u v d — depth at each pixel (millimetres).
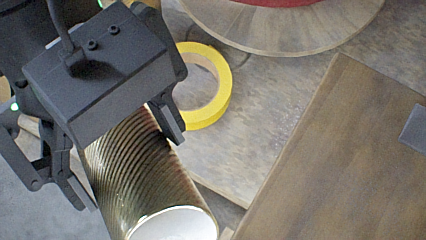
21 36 400
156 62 370
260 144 863
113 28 374
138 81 370
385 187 354
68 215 1701
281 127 871
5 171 1743
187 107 881
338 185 355
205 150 860
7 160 446
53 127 478
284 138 866
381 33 919
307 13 897
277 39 883
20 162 452
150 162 476
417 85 891
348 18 894
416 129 362
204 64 895
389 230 346
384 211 350
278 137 866
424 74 897
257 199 352
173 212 442
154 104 504
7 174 1740
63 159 468
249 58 906
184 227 453
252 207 351
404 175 356
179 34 919
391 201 352
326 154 361
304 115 369
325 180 356
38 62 372
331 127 366
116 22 380
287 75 897
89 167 510
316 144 363
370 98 372
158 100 492
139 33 375
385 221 348
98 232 1686
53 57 372
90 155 511
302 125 367
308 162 359
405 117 368
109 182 477
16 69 418
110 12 383
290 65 902
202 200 464
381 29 921
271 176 357
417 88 890
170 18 928
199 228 458
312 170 358
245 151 860
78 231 1687
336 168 358
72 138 371
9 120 445
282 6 898
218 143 864
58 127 452
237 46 884
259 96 886
